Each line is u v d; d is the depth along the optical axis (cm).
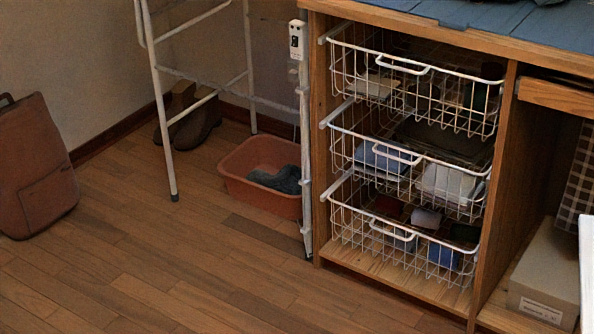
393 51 216.5
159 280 217.9
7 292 215.1
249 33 255.2
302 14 176.8
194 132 276.3
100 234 236.1
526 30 150.0
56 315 207.0
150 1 274.7
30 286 217.0
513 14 156.9
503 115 156.5
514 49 145.2
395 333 198.8
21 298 212.9
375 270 207.9
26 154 222.8
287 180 246.6
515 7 160.3
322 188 204.5
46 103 247.9
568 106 146.0
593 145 165.0
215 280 217.4
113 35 264.1
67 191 235.7
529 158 187.3
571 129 208.2
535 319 190.9
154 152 275.2
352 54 194.7
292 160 258.8
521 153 177.6
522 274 189.7
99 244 232.0
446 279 204.3
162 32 285.5
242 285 215.4
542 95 148.1
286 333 199.6
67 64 250.3
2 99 220.4
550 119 194.5
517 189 186.6
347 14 164.2
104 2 255.7
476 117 173.6
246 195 244.2
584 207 174.2
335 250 215.3
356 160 190.1
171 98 300.5
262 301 209.8
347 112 203.0
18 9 227.1
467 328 195.7
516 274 189.7
